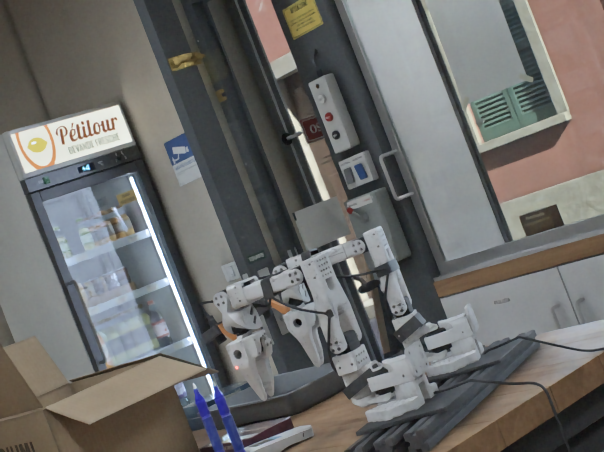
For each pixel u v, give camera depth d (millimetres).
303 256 2093
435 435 1737
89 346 5347
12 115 6086
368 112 4023
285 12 4144
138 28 5538
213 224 5550
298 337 2100
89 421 2092
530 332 2153
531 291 3756
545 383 1853
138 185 5744
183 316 5780
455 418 1805
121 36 5637
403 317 2066
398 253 4008
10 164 5381
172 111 5533
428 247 4047
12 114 6087
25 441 2241
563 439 1899
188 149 5524
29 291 5559
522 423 1772
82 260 5508
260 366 1994
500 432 1743
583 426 1934
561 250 3640
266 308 2151
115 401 2159
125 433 2253
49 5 5949
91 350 5347
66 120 5536
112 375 2470
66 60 5975
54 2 5915
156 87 5564
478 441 1711
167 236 5721
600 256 3553
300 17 4103
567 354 2007
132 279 5980
